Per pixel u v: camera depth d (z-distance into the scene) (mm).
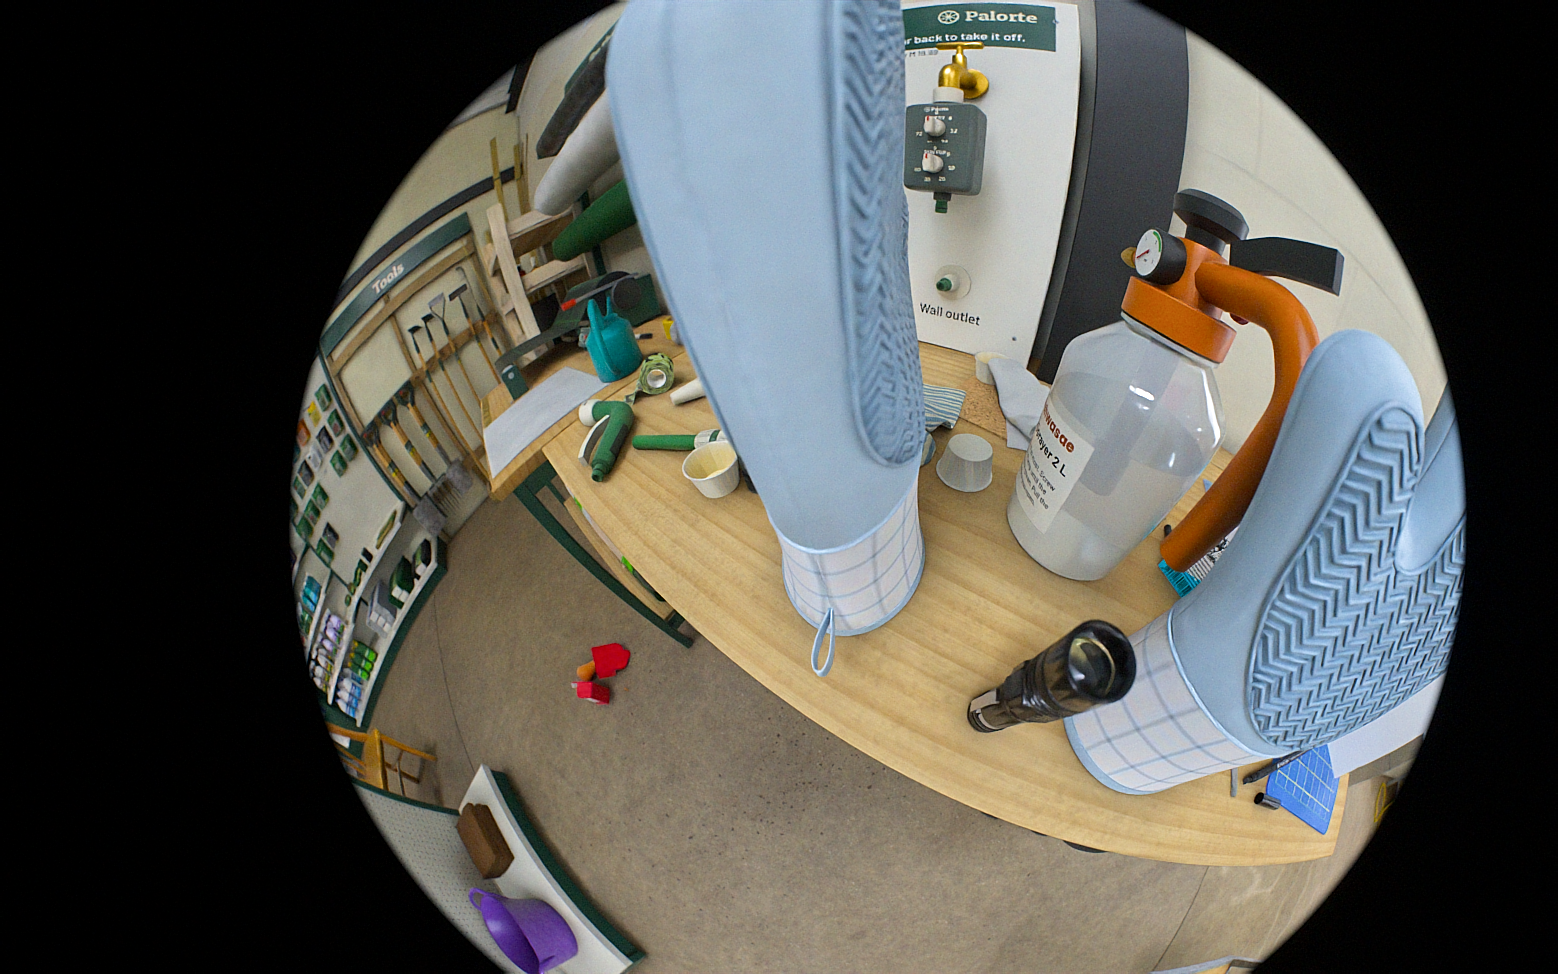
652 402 426
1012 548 268
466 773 447
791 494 100
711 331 53
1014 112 188
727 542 269
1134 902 404
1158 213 202
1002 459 340
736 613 229
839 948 433
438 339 698
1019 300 402
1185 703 94
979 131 194
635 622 1077
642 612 791
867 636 222
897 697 196
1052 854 608
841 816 730
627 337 514
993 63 130
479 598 1021
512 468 378
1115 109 119
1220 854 79
